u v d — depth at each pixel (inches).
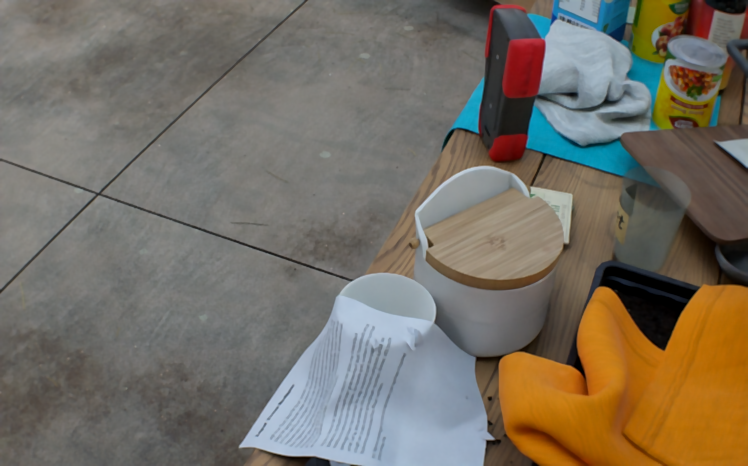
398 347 28.45
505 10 38.10
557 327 32.86
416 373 28.76
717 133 41.89
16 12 118.35
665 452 25.37
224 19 117.10
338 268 81.21
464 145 41.51
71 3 120.44
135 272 79.64
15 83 103.83
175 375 70.76
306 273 80.54
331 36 114.39
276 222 85.76
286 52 110.80
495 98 39.21
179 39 112.71
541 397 25.27
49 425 66.08
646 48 48.29
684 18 47.21
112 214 85.69
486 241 30.33
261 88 104.09
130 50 110.30
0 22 116.06
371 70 108.14
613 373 26.01
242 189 89.43
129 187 89.01
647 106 42.85
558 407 24.90
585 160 40.92
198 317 75.79
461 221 31.06
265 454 28.04
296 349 73.55
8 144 94.09
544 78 43.36
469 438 28.81
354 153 94.83
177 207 86.89
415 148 95.98
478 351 31.02
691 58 40.85
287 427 28.80
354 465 26.79
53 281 78.21
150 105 100.65
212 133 96.73
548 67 43.44
